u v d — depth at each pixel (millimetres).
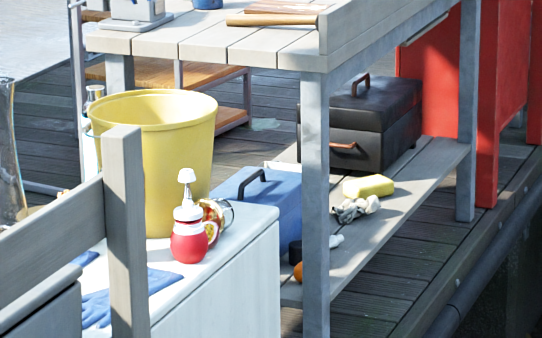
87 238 2139
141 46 3171
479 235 4329
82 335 2446
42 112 5685
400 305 3839
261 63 3065
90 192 2133
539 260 5900
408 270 4072
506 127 5398
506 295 5522
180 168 2829
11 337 2054
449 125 4579
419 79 4262
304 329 3249
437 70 4540
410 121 4189
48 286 2166
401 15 3447
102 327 2470
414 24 3693
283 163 4003
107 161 2147
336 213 3780
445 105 4565
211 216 2847
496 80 4409
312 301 3218
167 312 2588
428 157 4227
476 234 4337
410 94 4159
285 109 5678
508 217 4648
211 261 2761
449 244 4269
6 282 1942
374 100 4049
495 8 4342
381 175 3937
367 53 3362
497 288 5528
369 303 3854
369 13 3220
